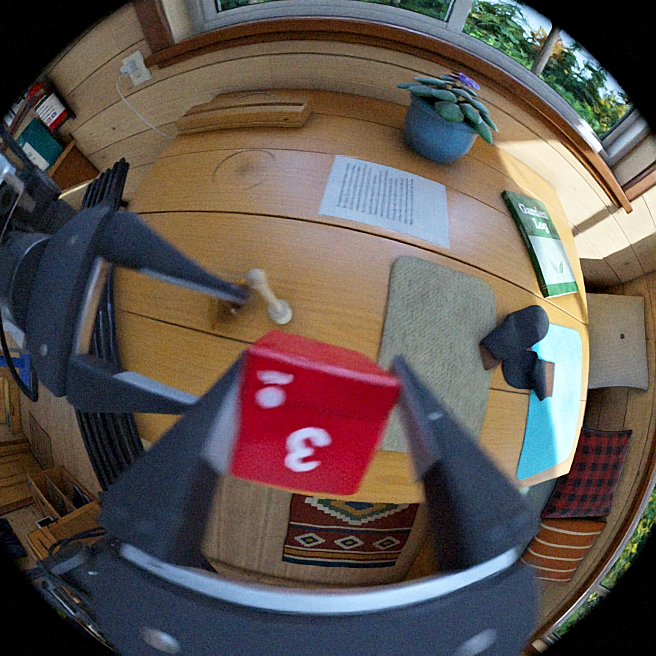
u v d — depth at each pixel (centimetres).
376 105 30.6
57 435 80.8
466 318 24.2
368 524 86.4
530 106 15.4
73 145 26.0
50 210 11.2
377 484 21.5
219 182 26.2
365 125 29.0
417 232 25.8
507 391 23.6
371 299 24.3
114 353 21.3
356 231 25.5
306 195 26.0
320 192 26.2
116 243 7.0
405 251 25.3
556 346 24.5
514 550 42.1
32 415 78.2
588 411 53.9
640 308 26.3
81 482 77.3
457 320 24.1
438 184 27.4
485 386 23.1
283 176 26.4
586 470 34.3
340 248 25.0
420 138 24.4
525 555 37.9
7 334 85.0
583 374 24.2
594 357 46.8
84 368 6.4
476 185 28.1
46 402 83.5
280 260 24.6
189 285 8.5
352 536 85.1
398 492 21.4
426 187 27.1
